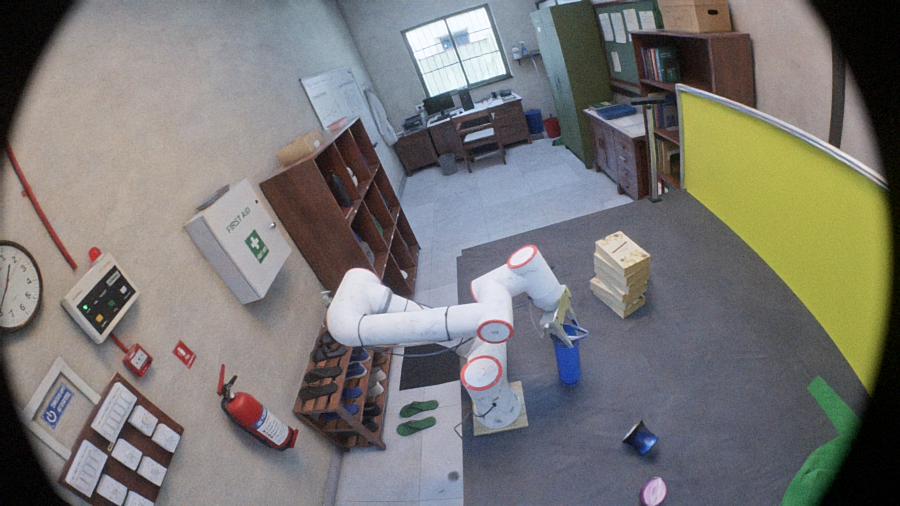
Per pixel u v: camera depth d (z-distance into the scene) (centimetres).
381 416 195.1
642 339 100.0
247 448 124.4
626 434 78.1
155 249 109.2
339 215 200.9
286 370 171.2
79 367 64.1
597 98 324.8
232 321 144.0
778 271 89.6
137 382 85.3
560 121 416.6
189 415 102.6
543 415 93.5
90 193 80.2
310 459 161.4
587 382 96.6
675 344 92.8
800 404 55.2
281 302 185.4
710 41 110.5
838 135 72.5
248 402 120.5
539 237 166.0
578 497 69.7
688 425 71.3
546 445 85.4
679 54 174.2
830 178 53.8
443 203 431.2
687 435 69.3
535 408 96.4
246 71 192.1
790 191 74.4
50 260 61.2
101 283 76.6
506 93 493.5
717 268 107.1
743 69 114.9
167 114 122.6
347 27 454.7
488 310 72.0
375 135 453.4
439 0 434.0
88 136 78.8
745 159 95.4
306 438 165.7
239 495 107.6
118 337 83.1
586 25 278.4
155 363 95.9
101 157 85.6
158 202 114.2
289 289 196.4
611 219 156.6
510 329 70.4
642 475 67.0
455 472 160.6
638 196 267.7
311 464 160.3
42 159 58.4
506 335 71.7
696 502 54.2
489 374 87.2
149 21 105.1
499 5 436.3
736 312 89.5
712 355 83.3
